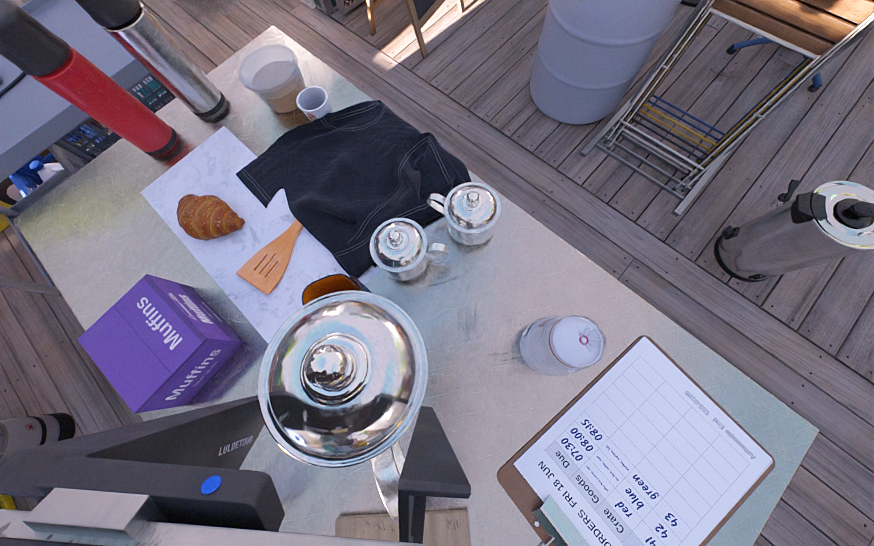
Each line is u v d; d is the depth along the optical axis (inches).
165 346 18.09
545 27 53.64
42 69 18.88
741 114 62.55
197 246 23.67
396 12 78.18
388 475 6.04
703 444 17.50
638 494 17.02
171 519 3.11
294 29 78.93
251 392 20.22
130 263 23.68
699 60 67.26
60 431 50.98
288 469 18.73
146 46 21.52
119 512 2.77
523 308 20.62
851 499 43.12
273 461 18.92
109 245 24.29
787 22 41.33
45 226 25.24
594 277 20.91
